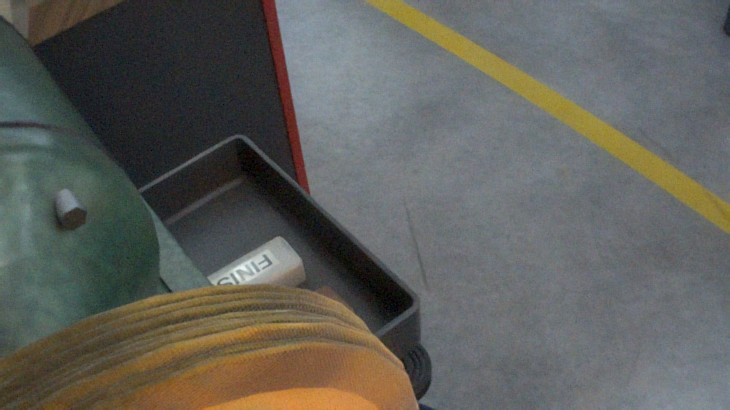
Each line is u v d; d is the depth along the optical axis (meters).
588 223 1.589
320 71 2.029
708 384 1.296
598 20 2.126
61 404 0.129
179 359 0.145
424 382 1.014
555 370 1.351
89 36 0.708
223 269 0.499
